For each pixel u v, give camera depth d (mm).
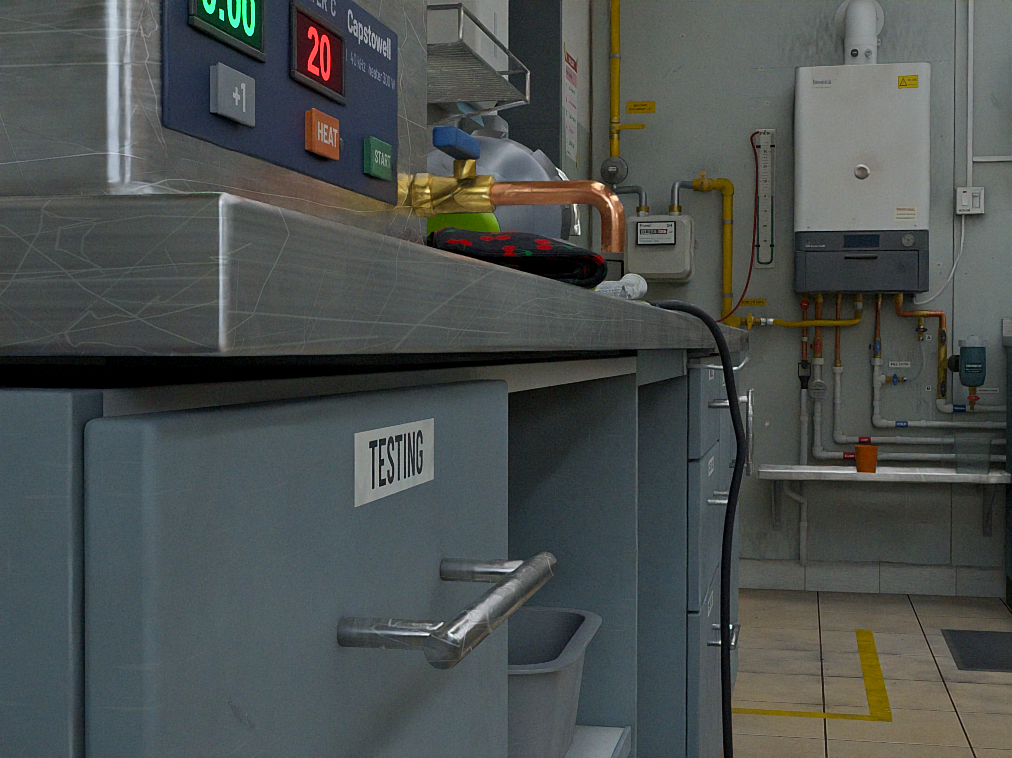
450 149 676
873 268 4505
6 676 324
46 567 321
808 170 4538
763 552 4897
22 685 323
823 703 3363
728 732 1745
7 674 324
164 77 432
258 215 322
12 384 375
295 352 350
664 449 2011
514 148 1188
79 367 742
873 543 4821
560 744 1239
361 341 398
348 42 602
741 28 4878
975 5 4719
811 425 4855
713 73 4900
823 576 4886
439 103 2891
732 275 4900
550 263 875
